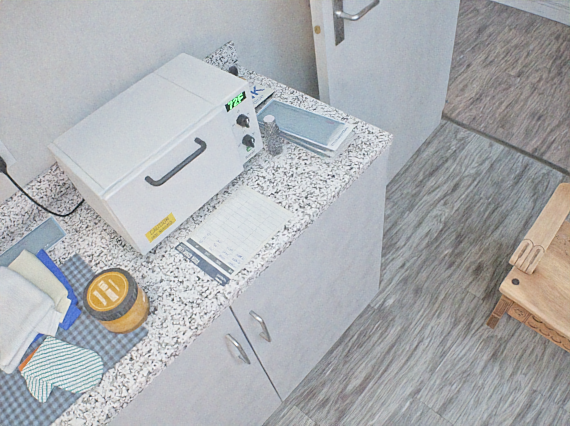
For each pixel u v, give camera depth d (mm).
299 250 975
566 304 1211
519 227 1854
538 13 2842
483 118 2291
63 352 774
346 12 1202
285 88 1190
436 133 2265
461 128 2265
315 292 1170
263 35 1324
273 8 1298
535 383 1452
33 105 907
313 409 1515
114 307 740
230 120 910
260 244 887
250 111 943
